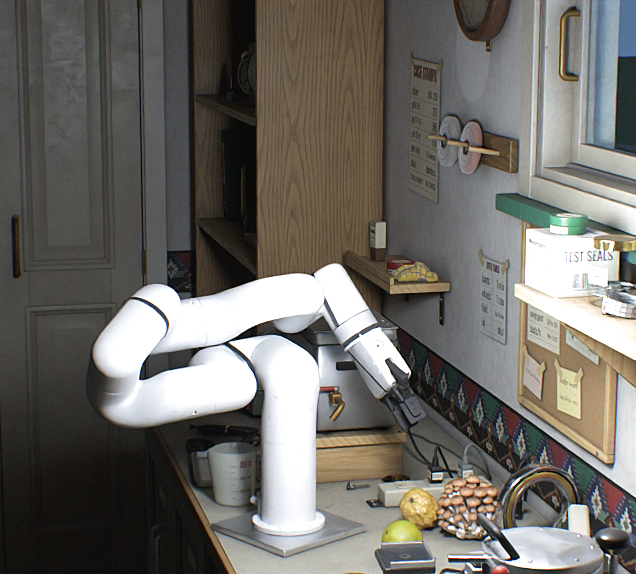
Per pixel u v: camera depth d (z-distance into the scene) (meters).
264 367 2.683
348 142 3.712
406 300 3.609
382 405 3.032
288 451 2.685
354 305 2.767
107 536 4.841
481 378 3.147
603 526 2.592
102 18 4.563
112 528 4.836
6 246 4.611
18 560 4.788
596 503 2.616
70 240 4.656
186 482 3.024
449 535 2.737
